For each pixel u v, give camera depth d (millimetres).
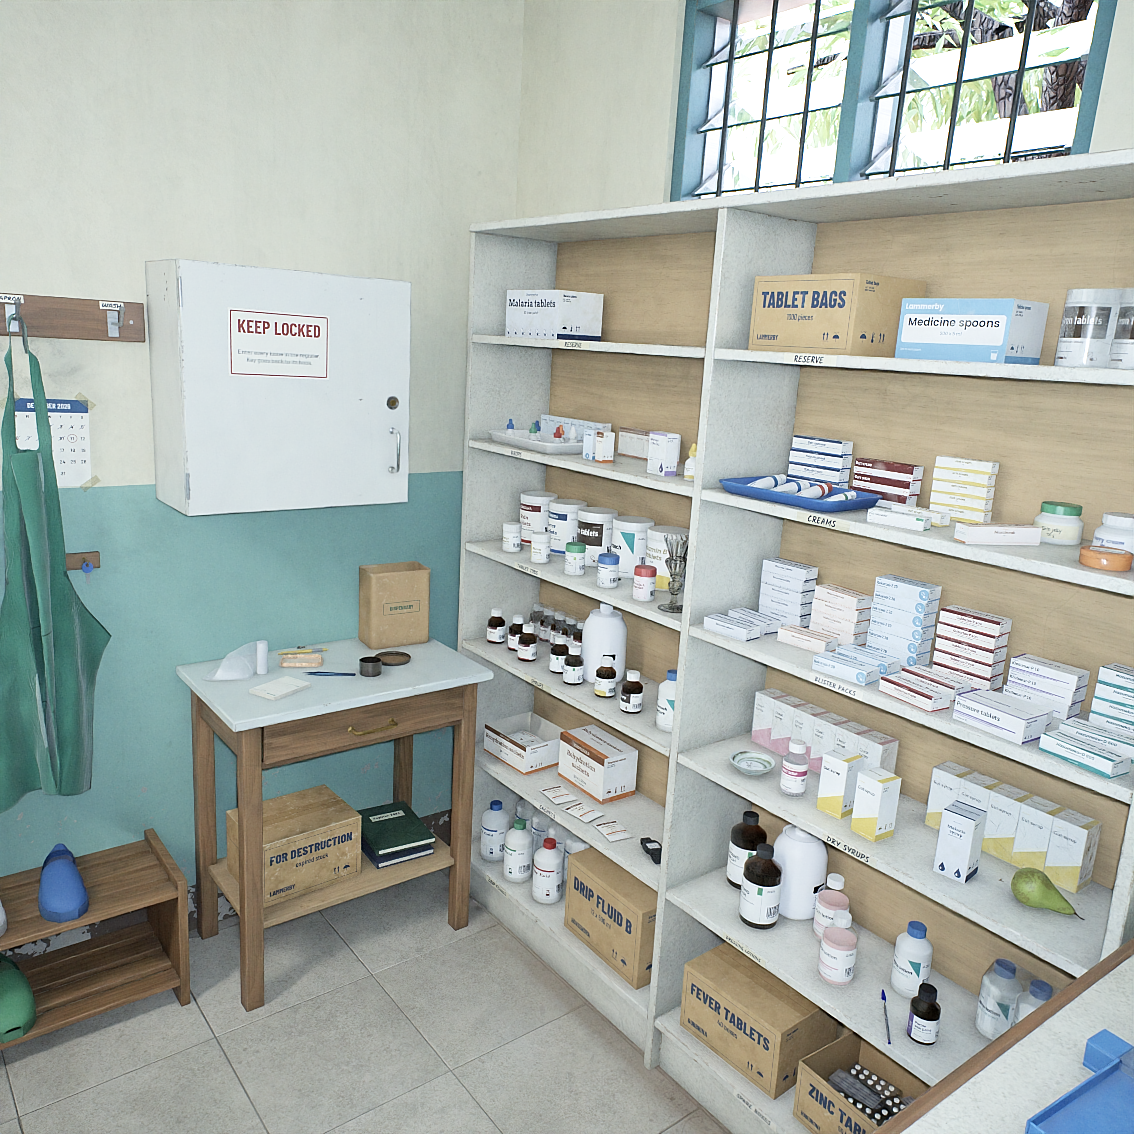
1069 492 1630
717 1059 2108
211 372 2132
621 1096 2174
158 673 2463
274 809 2561
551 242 2645
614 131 2443
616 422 2532
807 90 2007
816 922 1999
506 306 2551
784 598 2038
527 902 2641
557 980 2546
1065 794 1686
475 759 2754
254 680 2408
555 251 2659
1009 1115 1006
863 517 1710
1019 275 1662
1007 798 1693
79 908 2187
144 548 2375
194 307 2081
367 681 2443
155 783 2521
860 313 1683
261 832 2283
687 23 2243
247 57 2280
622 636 2443
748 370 1946
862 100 1920
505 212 2789
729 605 2070
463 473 2652
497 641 2726
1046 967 1746
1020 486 1695
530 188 2743
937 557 1833
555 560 2525
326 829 2492
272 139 2353
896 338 1752
